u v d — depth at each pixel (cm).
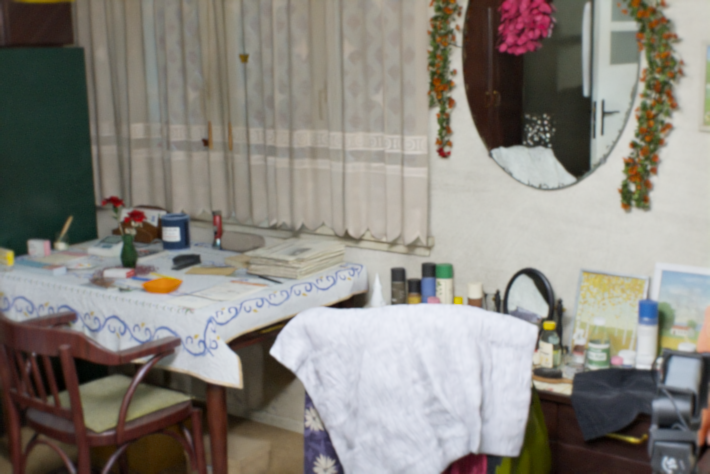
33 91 406.2
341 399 257.0
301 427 408.9
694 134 295.1
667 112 294.4
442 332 241.6
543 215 328.9
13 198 403.6
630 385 289.2
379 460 247.1
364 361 248.4
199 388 443.6
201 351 301.8
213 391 309.3
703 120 291.2
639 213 309.2
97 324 329.1
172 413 308.1
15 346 289.2
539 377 297.6
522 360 243.8
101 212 463.0
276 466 378.3
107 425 294.9
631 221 311.2
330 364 256.9
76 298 334.9
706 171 294.8
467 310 244.9
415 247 359.7
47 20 409.7
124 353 284.0
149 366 293.2
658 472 159.4
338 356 255.1
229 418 428.0
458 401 238.8
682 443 160.6
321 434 267.0
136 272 354.0
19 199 405.9
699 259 300.5
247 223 404.0
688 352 187.2
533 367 311.4
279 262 341.5
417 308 249.1
